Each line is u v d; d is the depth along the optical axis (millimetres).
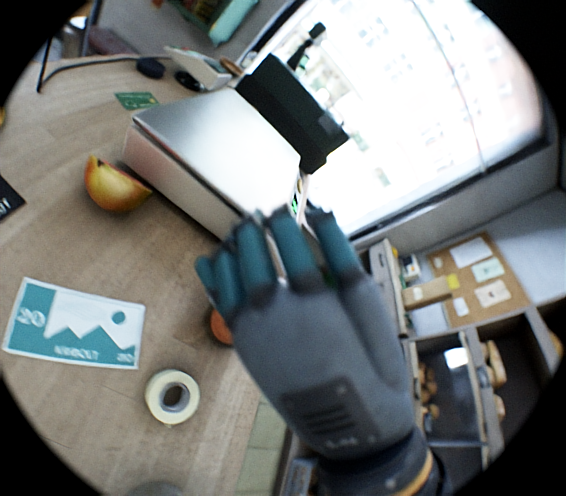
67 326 122
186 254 252
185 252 252
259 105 540
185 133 204
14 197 110
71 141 172
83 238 161
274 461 901
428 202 1332
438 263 1386
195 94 415
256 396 230
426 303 1055
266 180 290
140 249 208
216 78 372
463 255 1234
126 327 163
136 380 147
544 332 419
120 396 129
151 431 131
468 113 788
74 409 96
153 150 193
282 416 73
